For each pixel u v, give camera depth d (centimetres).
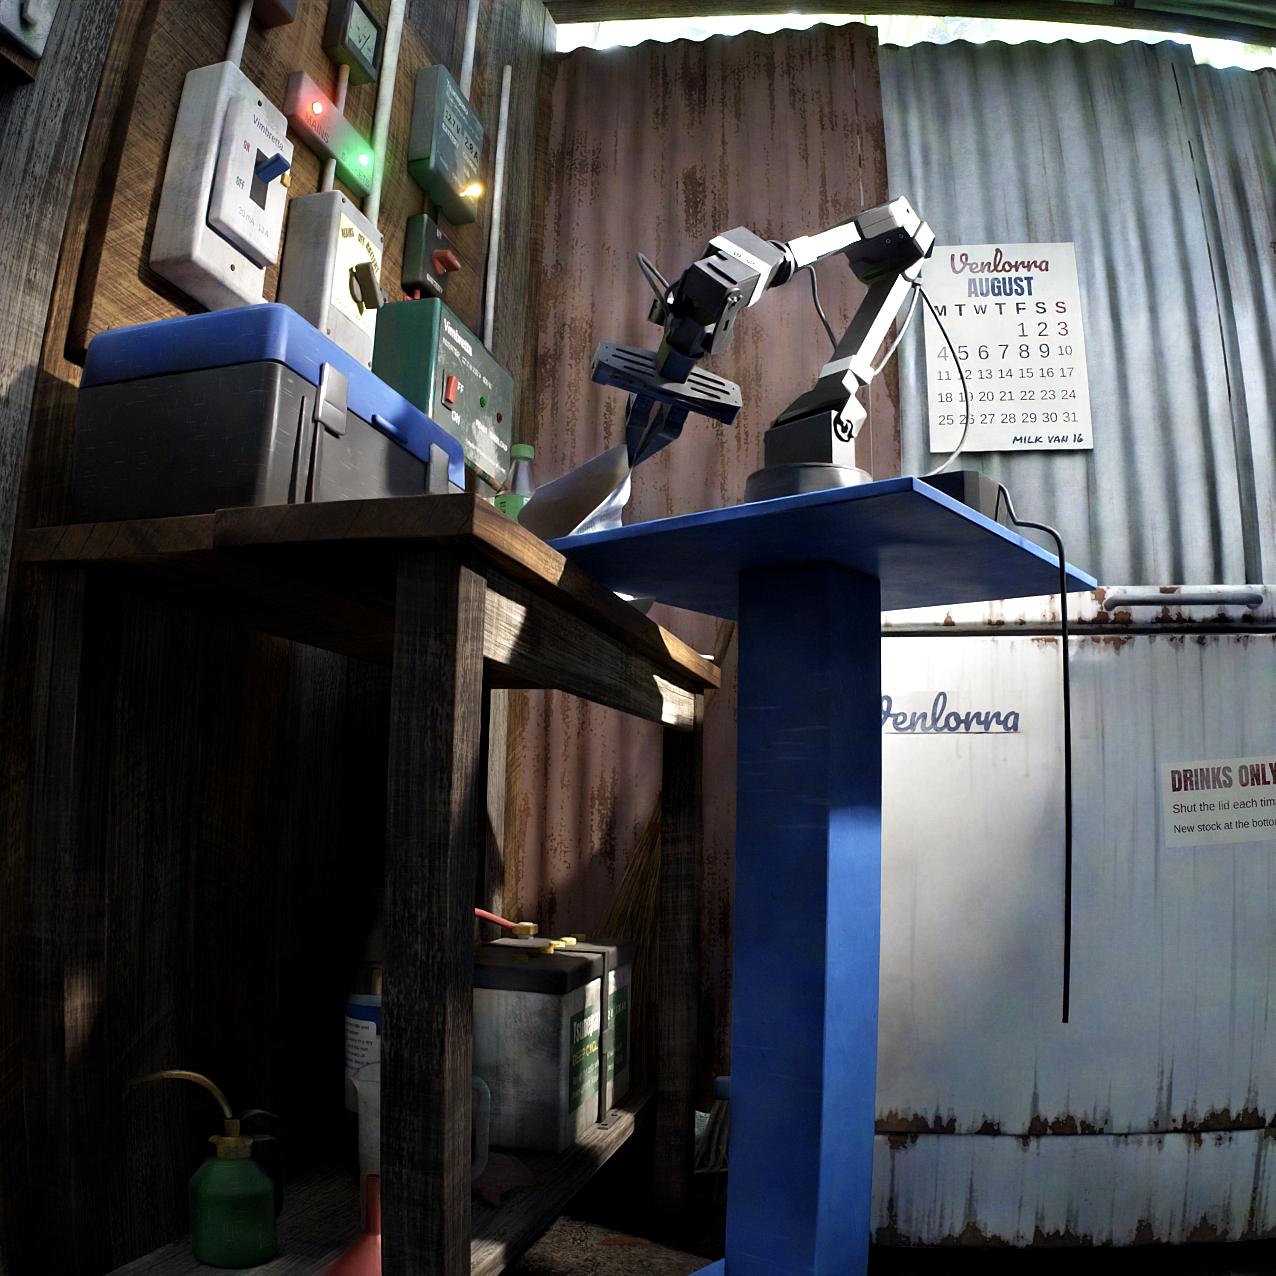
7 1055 85.3
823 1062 95.2
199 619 116.5
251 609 107.7
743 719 105.2
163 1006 107.6
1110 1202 121.3
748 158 222.5
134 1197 99.6
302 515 79.4
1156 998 124.0
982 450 202.0
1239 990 121.6
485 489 171.0
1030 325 203.0
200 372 86.0
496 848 201.5
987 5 220.0
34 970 83.3
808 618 102.0
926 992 130.5
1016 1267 129.0
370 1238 86.0
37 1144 81.2
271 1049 126.9
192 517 82.6
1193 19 208.7
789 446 109.8
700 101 228.4
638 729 210.9
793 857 99.9
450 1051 75.1
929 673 135.9
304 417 88.3
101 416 88.0
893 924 132.7
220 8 110.9
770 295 218.2
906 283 121.3
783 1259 94.5
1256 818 124.1
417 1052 74.8
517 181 214.6
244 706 124.8
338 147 135.3
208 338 86.4
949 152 214.1
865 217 115.9
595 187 231.0
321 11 132.9
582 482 119.2
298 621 114.6
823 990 96.1
